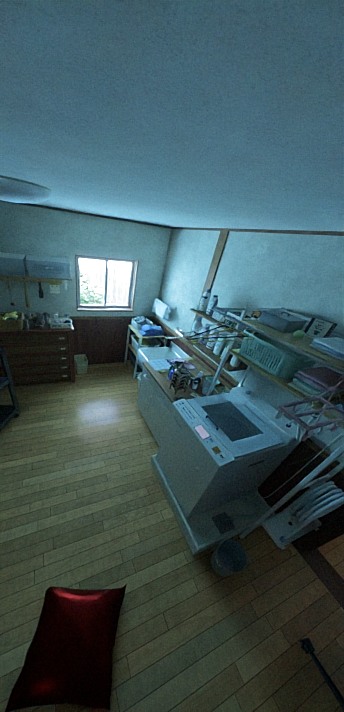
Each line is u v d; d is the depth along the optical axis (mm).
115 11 186
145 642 1187
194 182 660
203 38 199
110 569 1428
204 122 333
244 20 179
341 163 405
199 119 327
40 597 1284
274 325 1329
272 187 604
